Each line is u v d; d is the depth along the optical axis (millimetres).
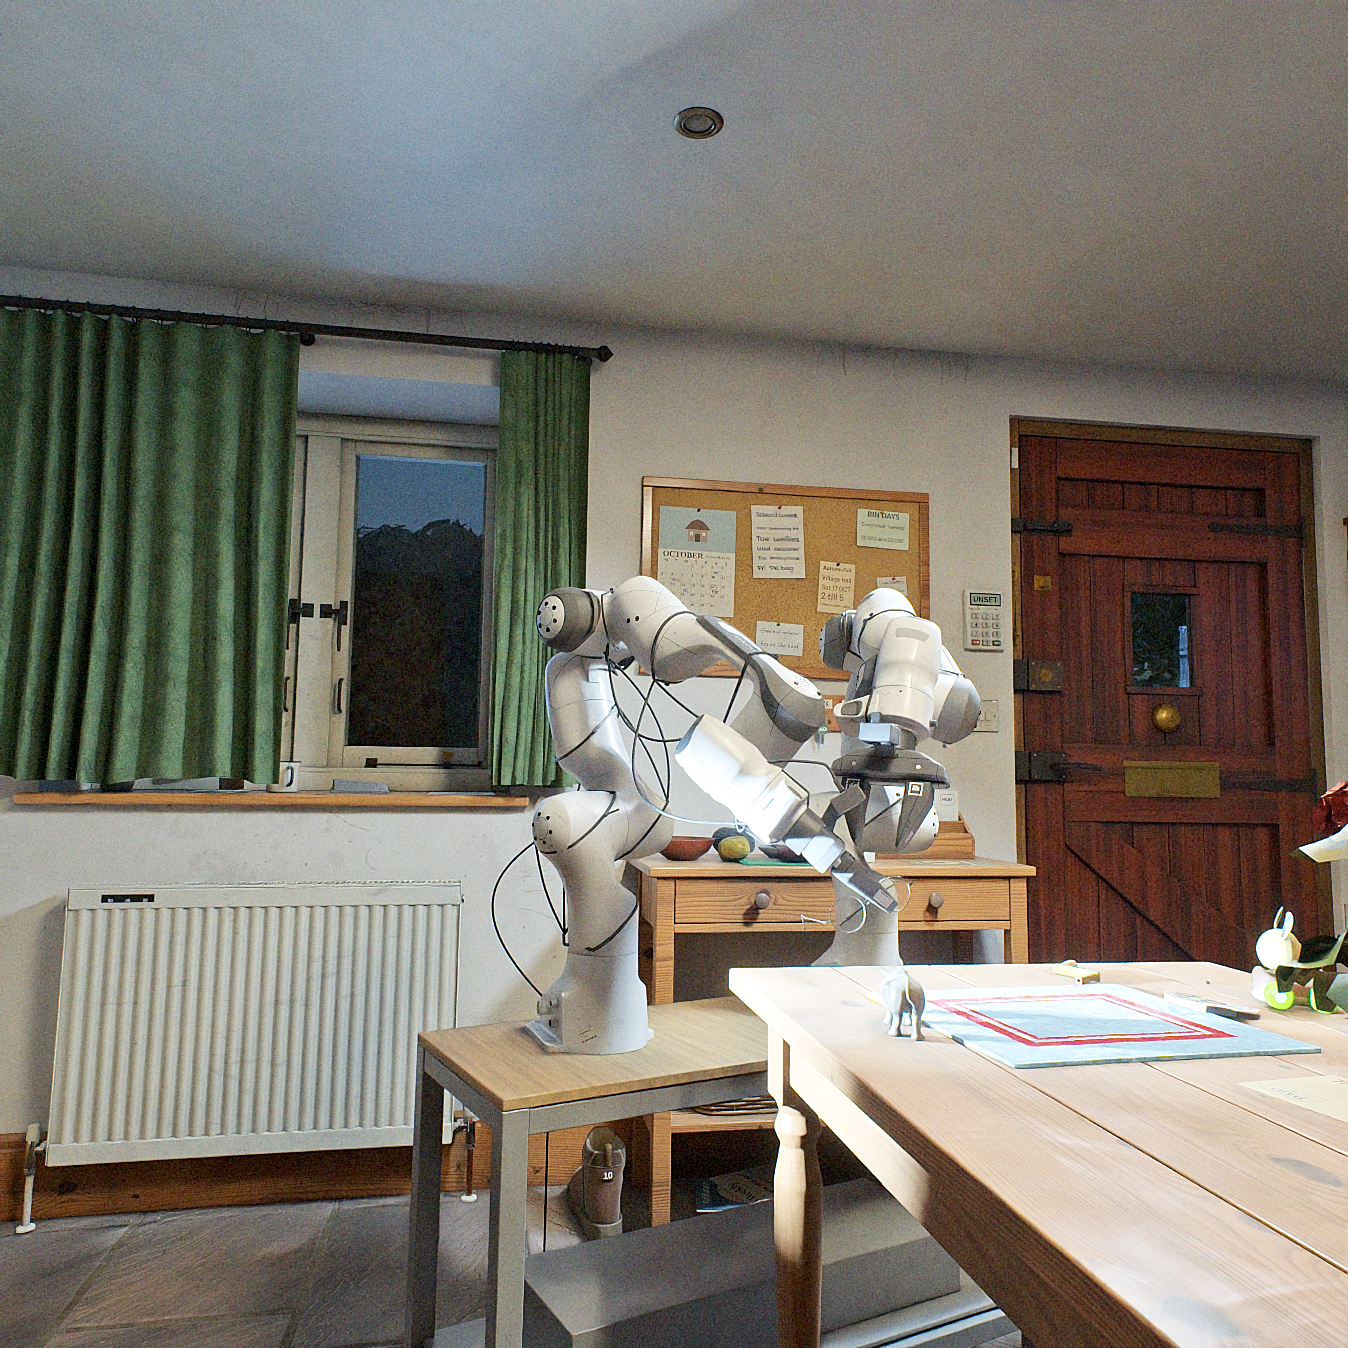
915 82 1842
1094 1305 569
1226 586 3142
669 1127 2320
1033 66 1801
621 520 2788
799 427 2900
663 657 1532
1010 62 1791
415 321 2742
